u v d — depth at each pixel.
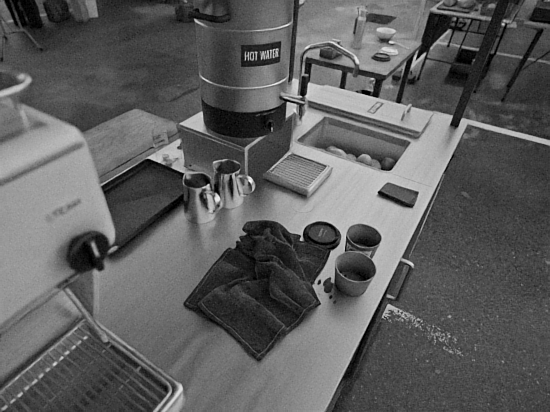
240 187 0.985
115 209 0.983
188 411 0.608
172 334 0.713
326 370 0.667
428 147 1.282
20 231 0.295
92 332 0.641
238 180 0.967
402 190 1.070
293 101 0.985
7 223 0.283
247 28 0.846
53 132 0.300
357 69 1.150
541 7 3.376
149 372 0.558
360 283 0.752
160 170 1.127
